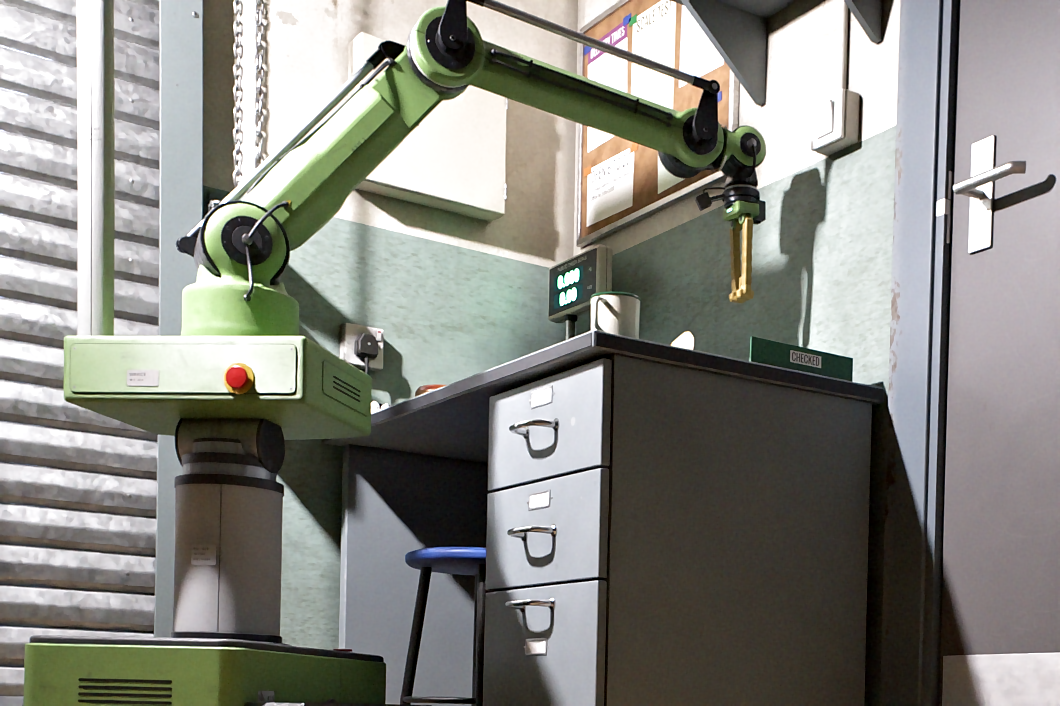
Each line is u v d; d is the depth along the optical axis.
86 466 2.897
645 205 3.290
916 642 2.542
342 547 3.189
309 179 2.416
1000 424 2.428
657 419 2.360
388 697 3.234
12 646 2.817
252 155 3.119
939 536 2.530
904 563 2.571
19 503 2.836
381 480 3.221
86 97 2.374
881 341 2.664
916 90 2.579
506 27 3.459
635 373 2.335
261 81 2.955
